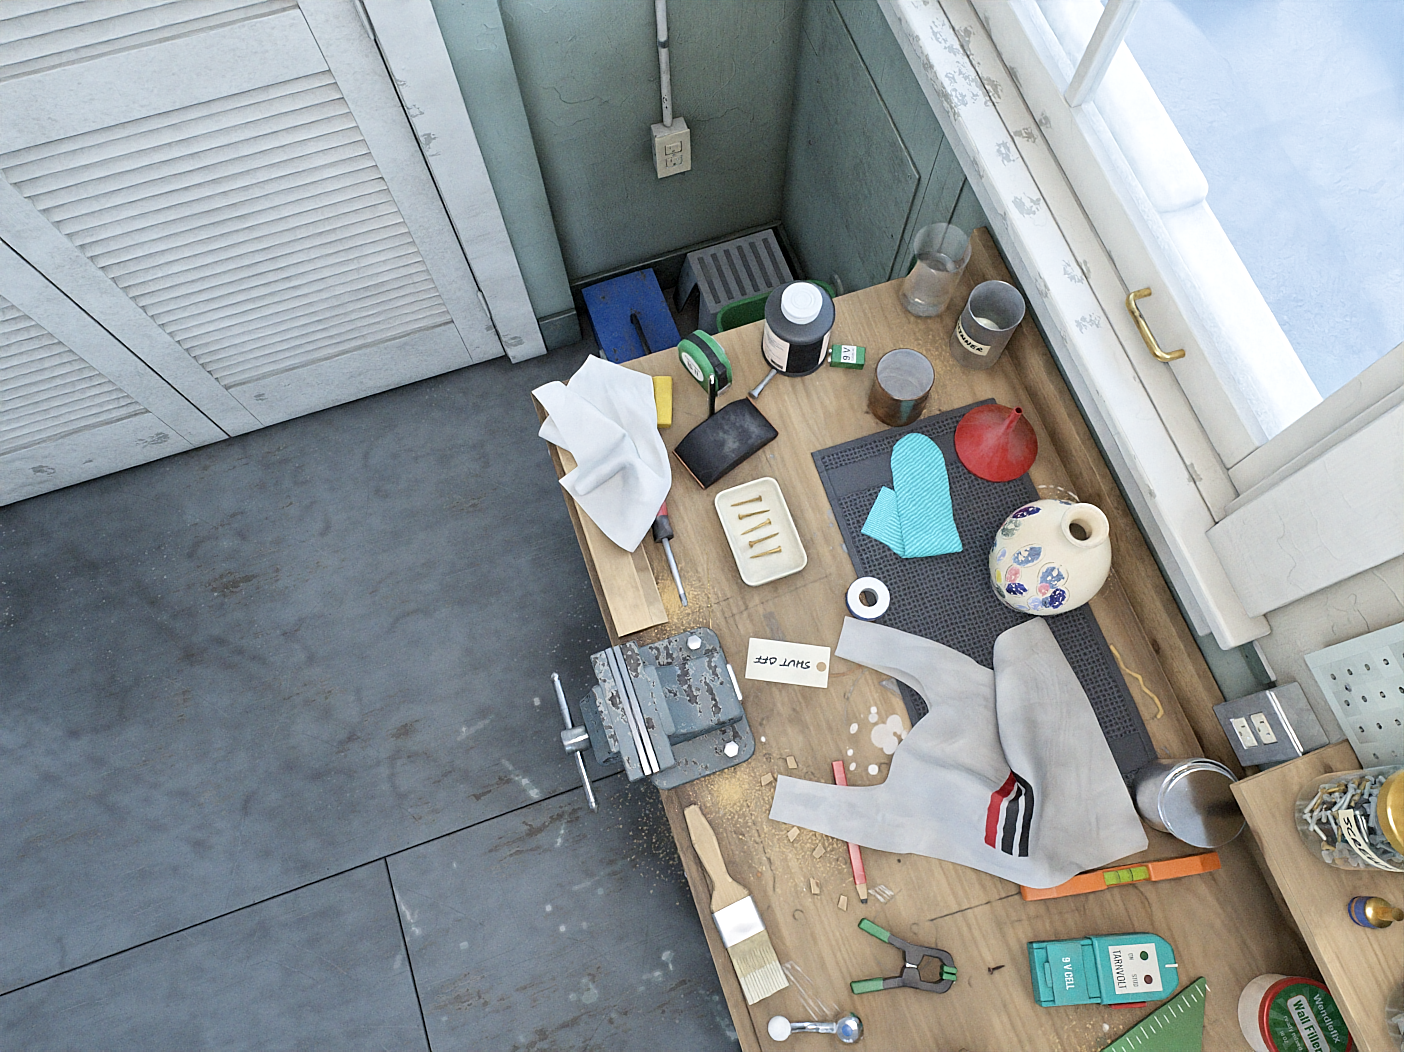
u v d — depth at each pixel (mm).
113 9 1265
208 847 1993
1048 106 1172
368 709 2082
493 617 2148
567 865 1993
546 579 2176
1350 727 916
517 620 2147
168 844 1993
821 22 1680
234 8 1315
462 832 2009
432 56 1462
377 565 2180
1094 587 1111
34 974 1916
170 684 2092
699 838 1140
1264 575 972
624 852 2002
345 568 2176
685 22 1684
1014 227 1168
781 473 1297
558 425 1272
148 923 1947
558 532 2210
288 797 2025
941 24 1255
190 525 2201
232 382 2088
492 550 2195
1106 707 1206
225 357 2003
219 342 1948
